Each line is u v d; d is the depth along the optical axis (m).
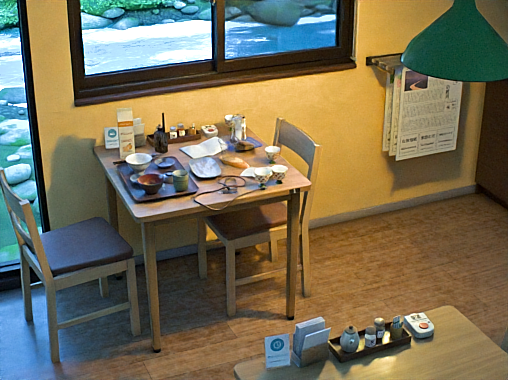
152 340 3.481
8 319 3.701
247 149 3.708
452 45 1.607
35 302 3.839
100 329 3.647
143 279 4.046
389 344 2.357
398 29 4.259
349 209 4.606
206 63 3.962
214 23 3.894
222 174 3.501
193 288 3.974
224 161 3.592
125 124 3.589
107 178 3.789
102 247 3.457
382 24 4.206
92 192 3.918
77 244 3.479
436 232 4.486
